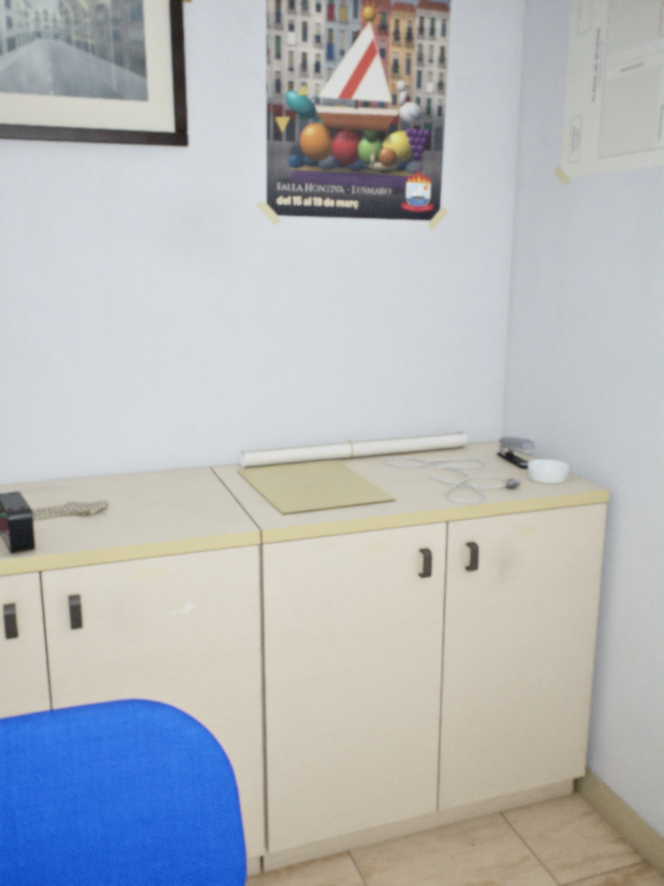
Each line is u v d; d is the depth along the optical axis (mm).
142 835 824
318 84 1782
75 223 1683
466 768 1751
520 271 1997
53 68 1598
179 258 1767
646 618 1669
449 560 1620
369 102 1828
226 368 1855
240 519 1523
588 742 1888
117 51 1629
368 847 1750
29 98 1596
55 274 1691
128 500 1632
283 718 1573
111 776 815
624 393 1678
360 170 1855
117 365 1773
